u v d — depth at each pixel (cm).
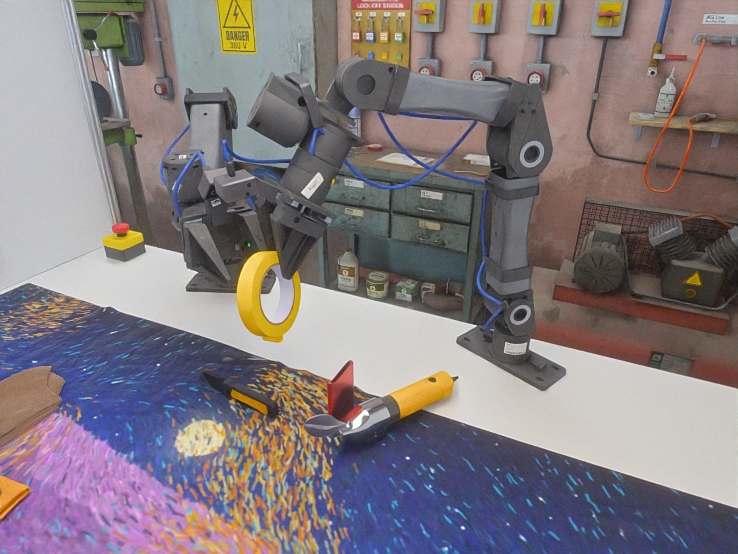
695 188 193.7
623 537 60.3
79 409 79.1
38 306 107.5
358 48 227.7
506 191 73.9
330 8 221.1
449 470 69.3
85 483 66.9
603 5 176.4
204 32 236.7
